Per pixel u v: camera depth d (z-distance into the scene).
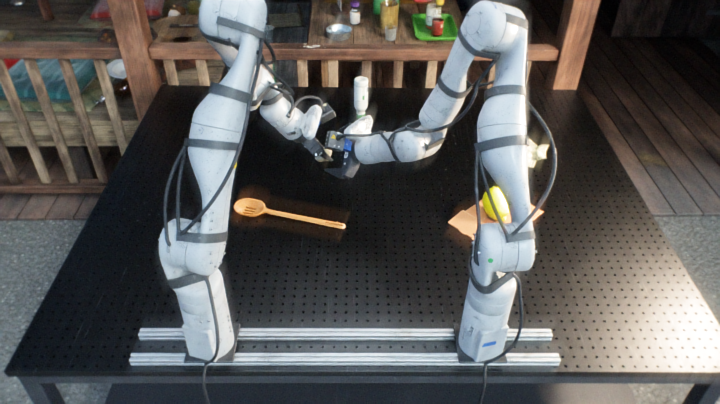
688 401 1.410
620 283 1.473
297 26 3.353
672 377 1.304
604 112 3.546
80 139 2.627
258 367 1.262
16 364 1.258
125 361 1.268
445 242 1.579
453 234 1.604
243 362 1.261
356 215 1.659
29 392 1.311
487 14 1.083
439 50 2.304
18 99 2.416
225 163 1.050
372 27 2.614
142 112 2.414
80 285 1.436
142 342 1.308
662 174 3.060
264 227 1.616
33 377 1.276
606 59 4.118
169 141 1.935
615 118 3.494
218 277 1.155
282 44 2.315
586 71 3.968
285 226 1.618
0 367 2.081
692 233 2.702
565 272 1.500
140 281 1.450
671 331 1.358
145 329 1.310
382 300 1.415
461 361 1.252
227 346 1.250
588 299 1.430
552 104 2.171
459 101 1.223
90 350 1.289
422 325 1.358
